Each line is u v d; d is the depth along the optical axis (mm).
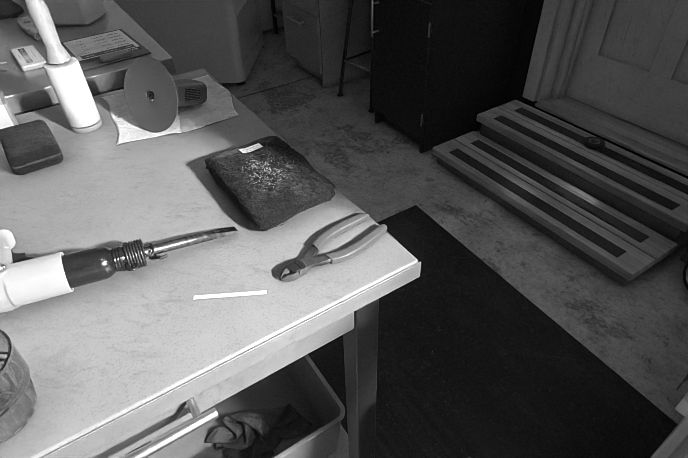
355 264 603
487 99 2484
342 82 2887
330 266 601
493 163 2183
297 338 549
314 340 646
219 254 624
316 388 1091
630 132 2144
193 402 552
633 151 2087
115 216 691
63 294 580
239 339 522
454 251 1879
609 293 1700
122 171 779
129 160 803
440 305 1676
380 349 1547
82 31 1242
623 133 2140
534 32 2275
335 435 1024
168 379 487
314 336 641
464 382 1449
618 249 1738
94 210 703
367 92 2976
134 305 563
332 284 578
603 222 1854
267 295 568
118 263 582
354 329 696
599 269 1778
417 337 1578
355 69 3092
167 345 519
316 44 2870
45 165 785
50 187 751
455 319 1629
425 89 2205
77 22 1266
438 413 1378
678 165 1939
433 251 1882
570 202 1952
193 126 884
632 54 2095
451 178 2257
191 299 567
